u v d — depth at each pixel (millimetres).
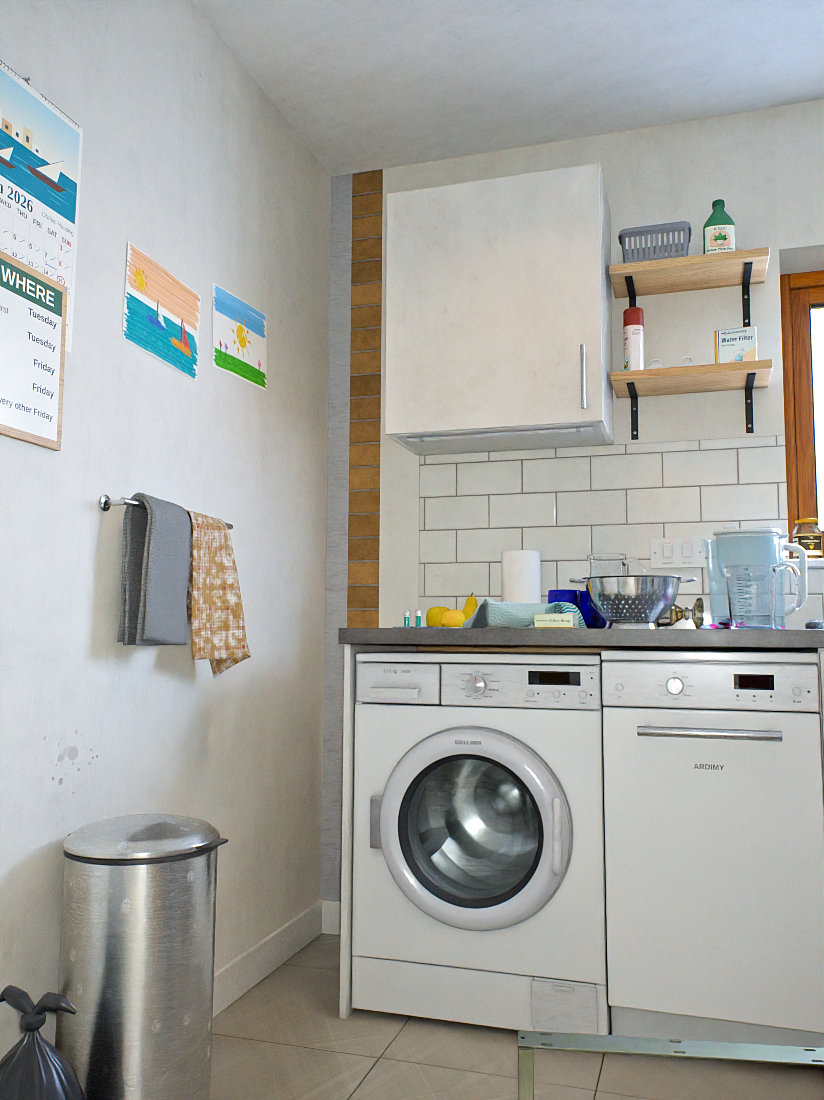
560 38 2361
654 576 2144
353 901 2226
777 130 2651
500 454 2791
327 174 3034
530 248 2508
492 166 2898
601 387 2413
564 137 2820
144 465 1984
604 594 2186
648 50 2409
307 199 2870
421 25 2314
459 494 2817
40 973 1643
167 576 1894
